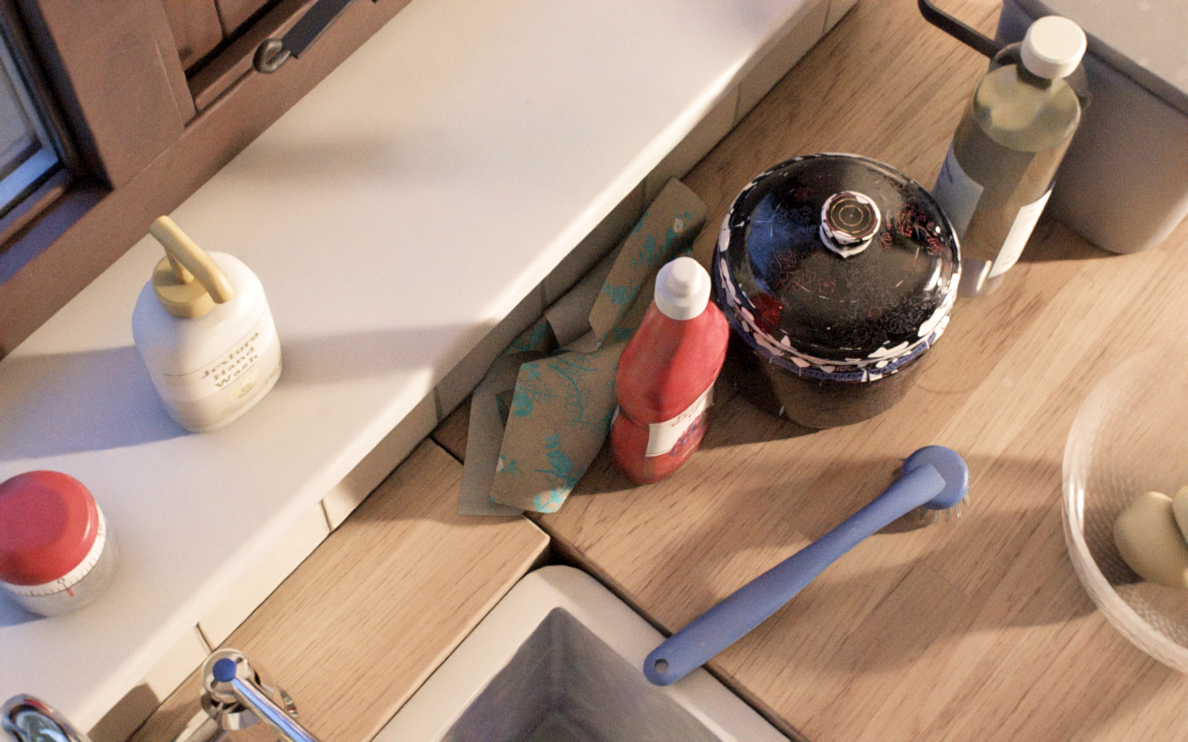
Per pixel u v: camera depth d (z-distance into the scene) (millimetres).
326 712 1083
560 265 1150
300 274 1028
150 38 923
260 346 945
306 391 995
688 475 1156
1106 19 1073
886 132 1276
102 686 920
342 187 1054
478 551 1130
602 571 1126
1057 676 1102
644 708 1161
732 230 1106
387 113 1078
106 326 1011
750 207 1104
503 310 1035
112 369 999
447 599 1116
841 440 1169
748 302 1086
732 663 1101
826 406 1128
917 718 1088
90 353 1003
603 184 1059
